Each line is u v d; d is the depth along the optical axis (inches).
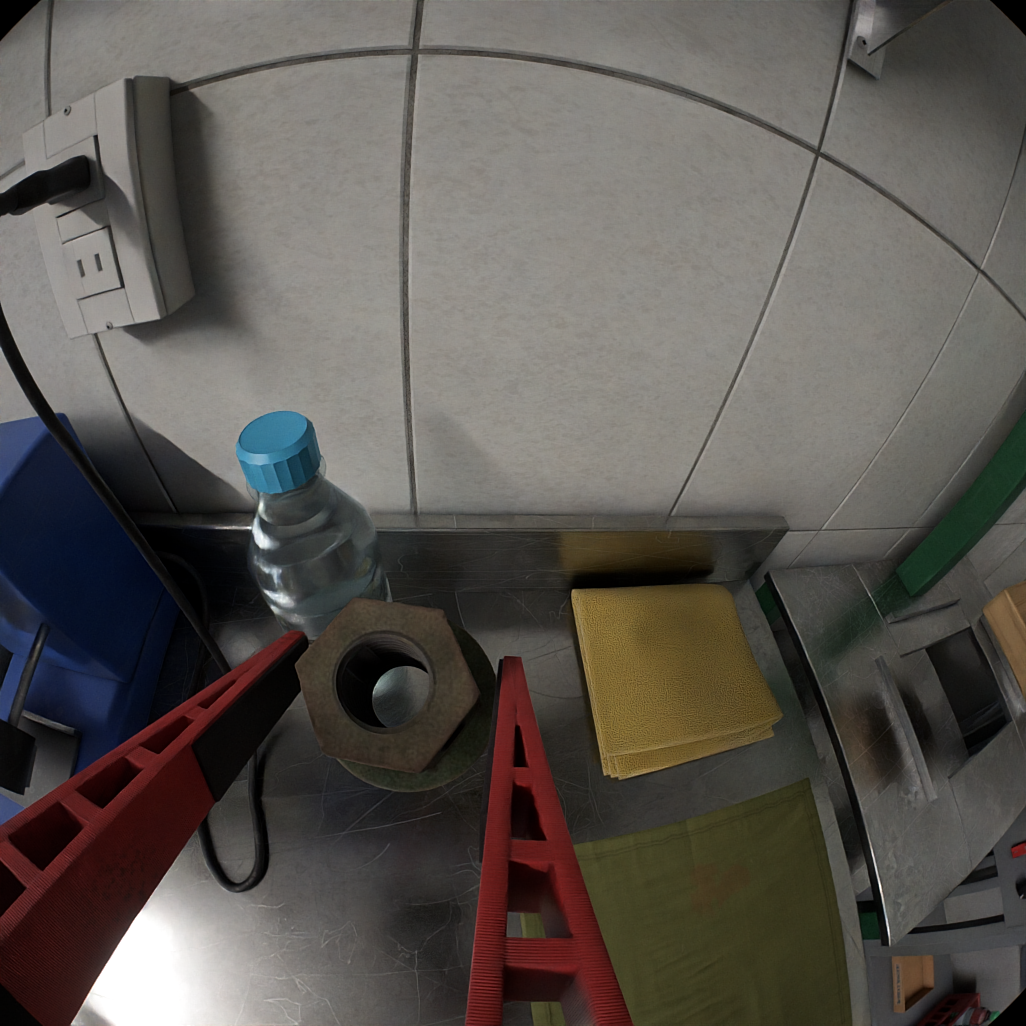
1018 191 4.16
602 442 10.75
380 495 11.33
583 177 6.10
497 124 5.30
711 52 4.13
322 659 2.92
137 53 2.54
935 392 9.92
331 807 8.70
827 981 5.10
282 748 9.49
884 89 3.77
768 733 10.93
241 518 10.76
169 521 10.27
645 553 13.18
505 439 10.41
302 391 8.72
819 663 12.54
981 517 11.27
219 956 5.07
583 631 12.64
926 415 10.68
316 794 8.85
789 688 12.25
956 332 8.14
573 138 5.55
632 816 9.38
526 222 6.69
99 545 7.74
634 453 11.12
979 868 16.14
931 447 11.92
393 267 7.05
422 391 9.17
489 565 12.79
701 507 13.06
